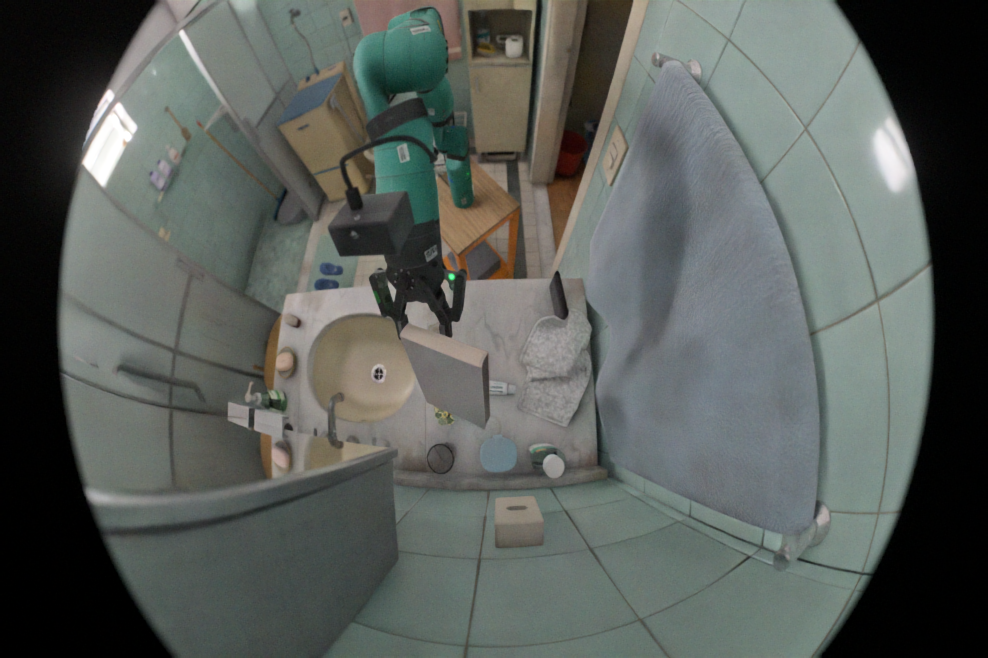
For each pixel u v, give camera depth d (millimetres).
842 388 72
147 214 538
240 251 1640
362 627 120
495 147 1824
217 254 1354
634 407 340
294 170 1487
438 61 191
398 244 203
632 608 140
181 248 941
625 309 443
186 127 678
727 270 181
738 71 136
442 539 317
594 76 1505
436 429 668
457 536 330
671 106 213
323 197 1928
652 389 296
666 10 200
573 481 557
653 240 304
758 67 105
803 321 100
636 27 291
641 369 332
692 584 134
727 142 151
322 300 776
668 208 258
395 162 228
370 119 207
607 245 440
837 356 82
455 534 336
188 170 858
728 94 166
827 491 63
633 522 310
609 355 495
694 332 229
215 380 868
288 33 845
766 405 126
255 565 64
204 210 1133
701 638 69
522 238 1781
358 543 173
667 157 242
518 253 1748
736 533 167
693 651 62
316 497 135
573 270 941
